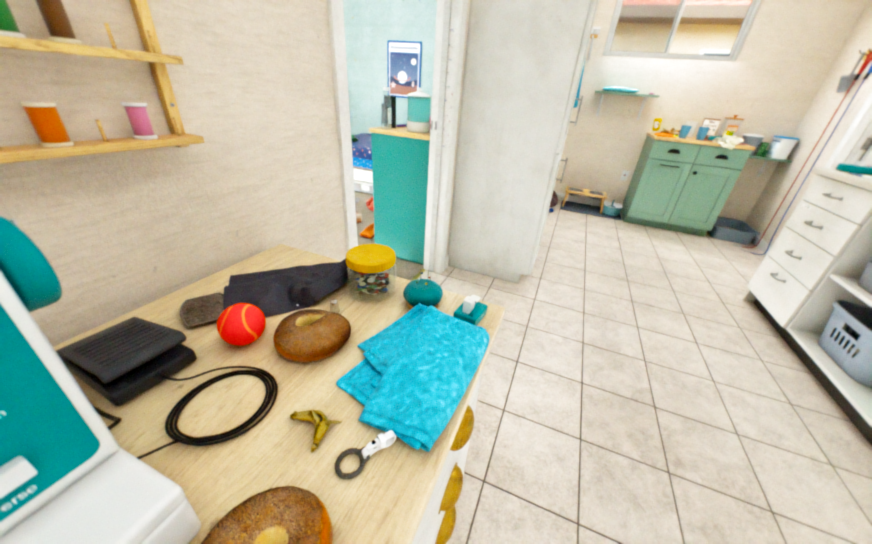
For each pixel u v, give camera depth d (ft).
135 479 0.871
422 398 1.353
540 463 3.739
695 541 3.176
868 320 5.291
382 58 13.034
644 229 11.232
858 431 4.471
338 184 3.412
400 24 12.253
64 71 1.470
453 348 1.620
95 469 0.884
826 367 5.008
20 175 1.425
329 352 1.602
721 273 8.590
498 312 2.101
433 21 11.799
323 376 1.539
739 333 6.276
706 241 10.647
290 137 2.703
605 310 6.623
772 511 3.480
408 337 1.712
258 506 0.931
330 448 1.240
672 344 5.824
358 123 14.646
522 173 6.235
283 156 2.684
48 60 1.420
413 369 1.479
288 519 0.909
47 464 0.775
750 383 5.119
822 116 9.216
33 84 1.398
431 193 6.652
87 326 1.767
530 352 5.358
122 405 1.331
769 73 9.882
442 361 1.539
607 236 10.360
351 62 13.576
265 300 1.923
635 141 11.875
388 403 1.359
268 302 1.923
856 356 4.782
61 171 1.537
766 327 6.526
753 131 10.570
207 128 2.088
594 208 12.979
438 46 5.443
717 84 10.416
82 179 1.610
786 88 9.883
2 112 1.341
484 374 4.861
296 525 0.901
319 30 2.713
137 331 1.513
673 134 10.671
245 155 2.373
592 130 12.230
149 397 1.372
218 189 2.250
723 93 10.453
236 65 2.161
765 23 9.484
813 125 9.483
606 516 3.309
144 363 1.435
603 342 5.726
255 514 0.910
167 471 1.126
